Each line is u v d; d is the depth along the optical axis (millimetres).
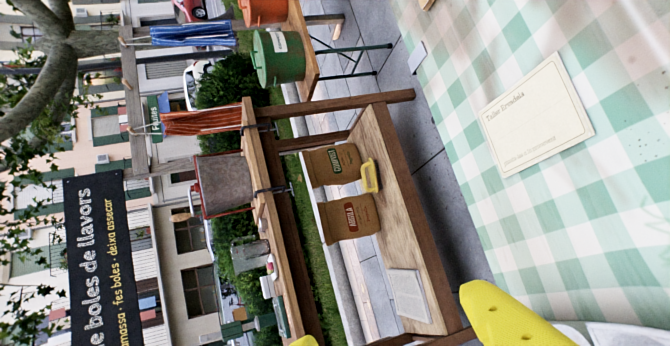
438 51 417
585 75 262
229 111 2017
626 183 248
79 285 1585
